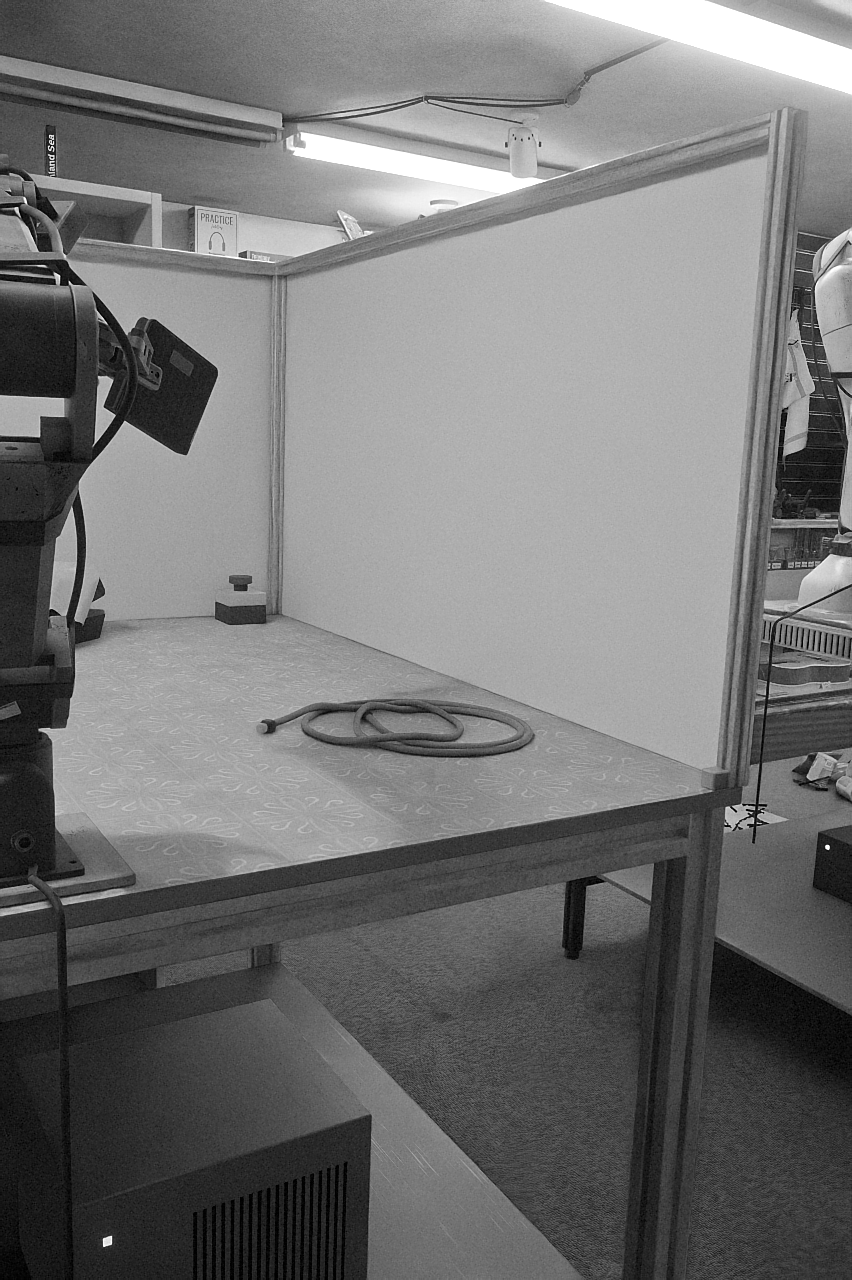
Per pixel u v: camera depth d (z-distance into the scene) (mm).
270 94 3180
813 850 2796
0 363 564
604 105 3168
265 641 1737
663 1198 1123
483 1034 2302
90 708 1275
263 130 3375
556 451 1288
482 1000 2444
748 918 2370
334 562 1812
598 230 1203
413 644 1603
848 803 3942
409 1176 1486
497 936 2766
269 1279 1183
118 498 1845
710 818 1069
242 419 1932
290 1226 1186
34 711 766
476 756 1136
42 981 755
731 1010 2440
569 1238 1716
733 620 1040
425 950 2675
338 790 1008
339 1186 1210
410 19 2580
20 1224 1325
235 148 3787
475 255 1409
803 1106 2088
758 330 994
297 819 927
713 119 3262
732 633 1042
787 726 4468
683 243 1094
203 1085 1259
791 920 2368
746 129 998
